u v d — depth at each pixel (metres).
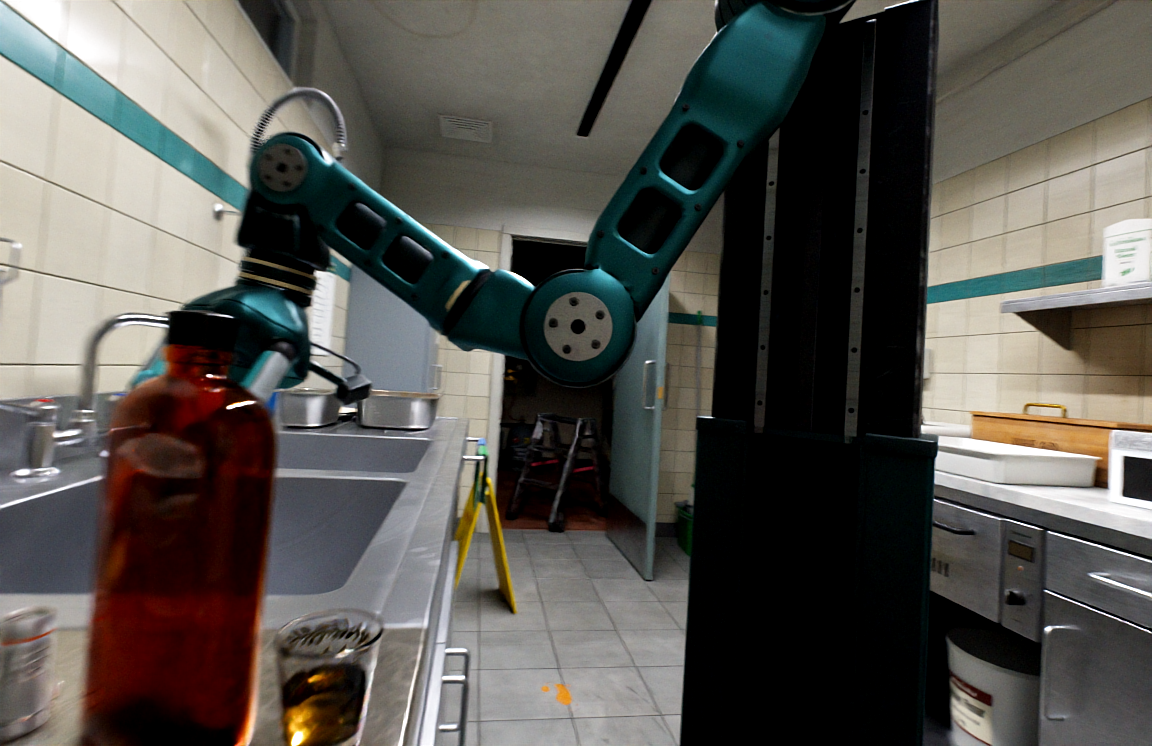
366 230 0.445
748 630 0.595
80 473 0.855
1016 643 1.549
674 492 3.935
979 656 1.455
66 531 0.777
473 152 3.673
